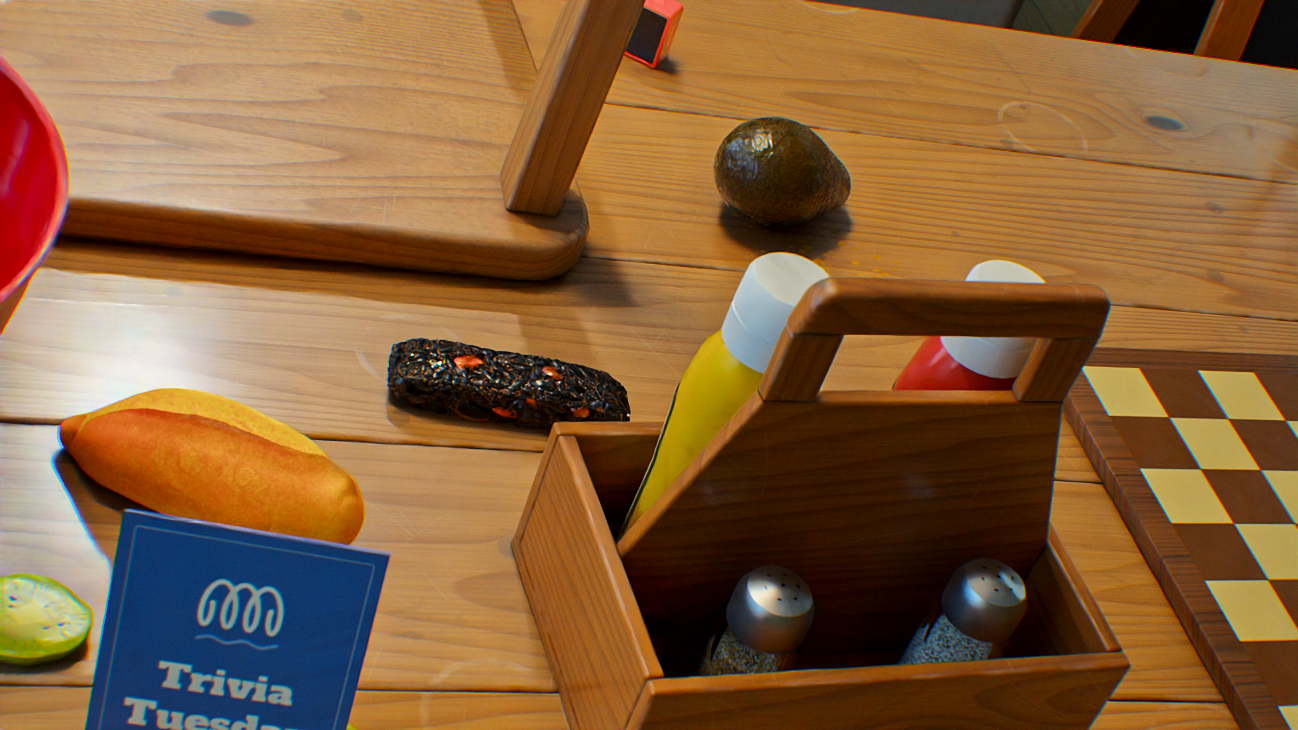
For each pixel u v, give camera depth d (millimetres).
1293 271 1399
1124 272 1337
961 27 1523
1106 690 941
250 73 1174
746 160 1207
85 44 1150
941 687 898
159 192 1073
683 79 1358
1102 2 2684
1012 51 1518
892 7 2774
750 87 1374
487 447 1045
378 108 1185
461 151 1177
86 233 1066
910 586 971
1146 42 2754
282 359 1048
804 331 820
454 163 1166
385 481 1005
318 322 1077
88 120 1101
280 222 1087
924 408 879
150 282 1062
